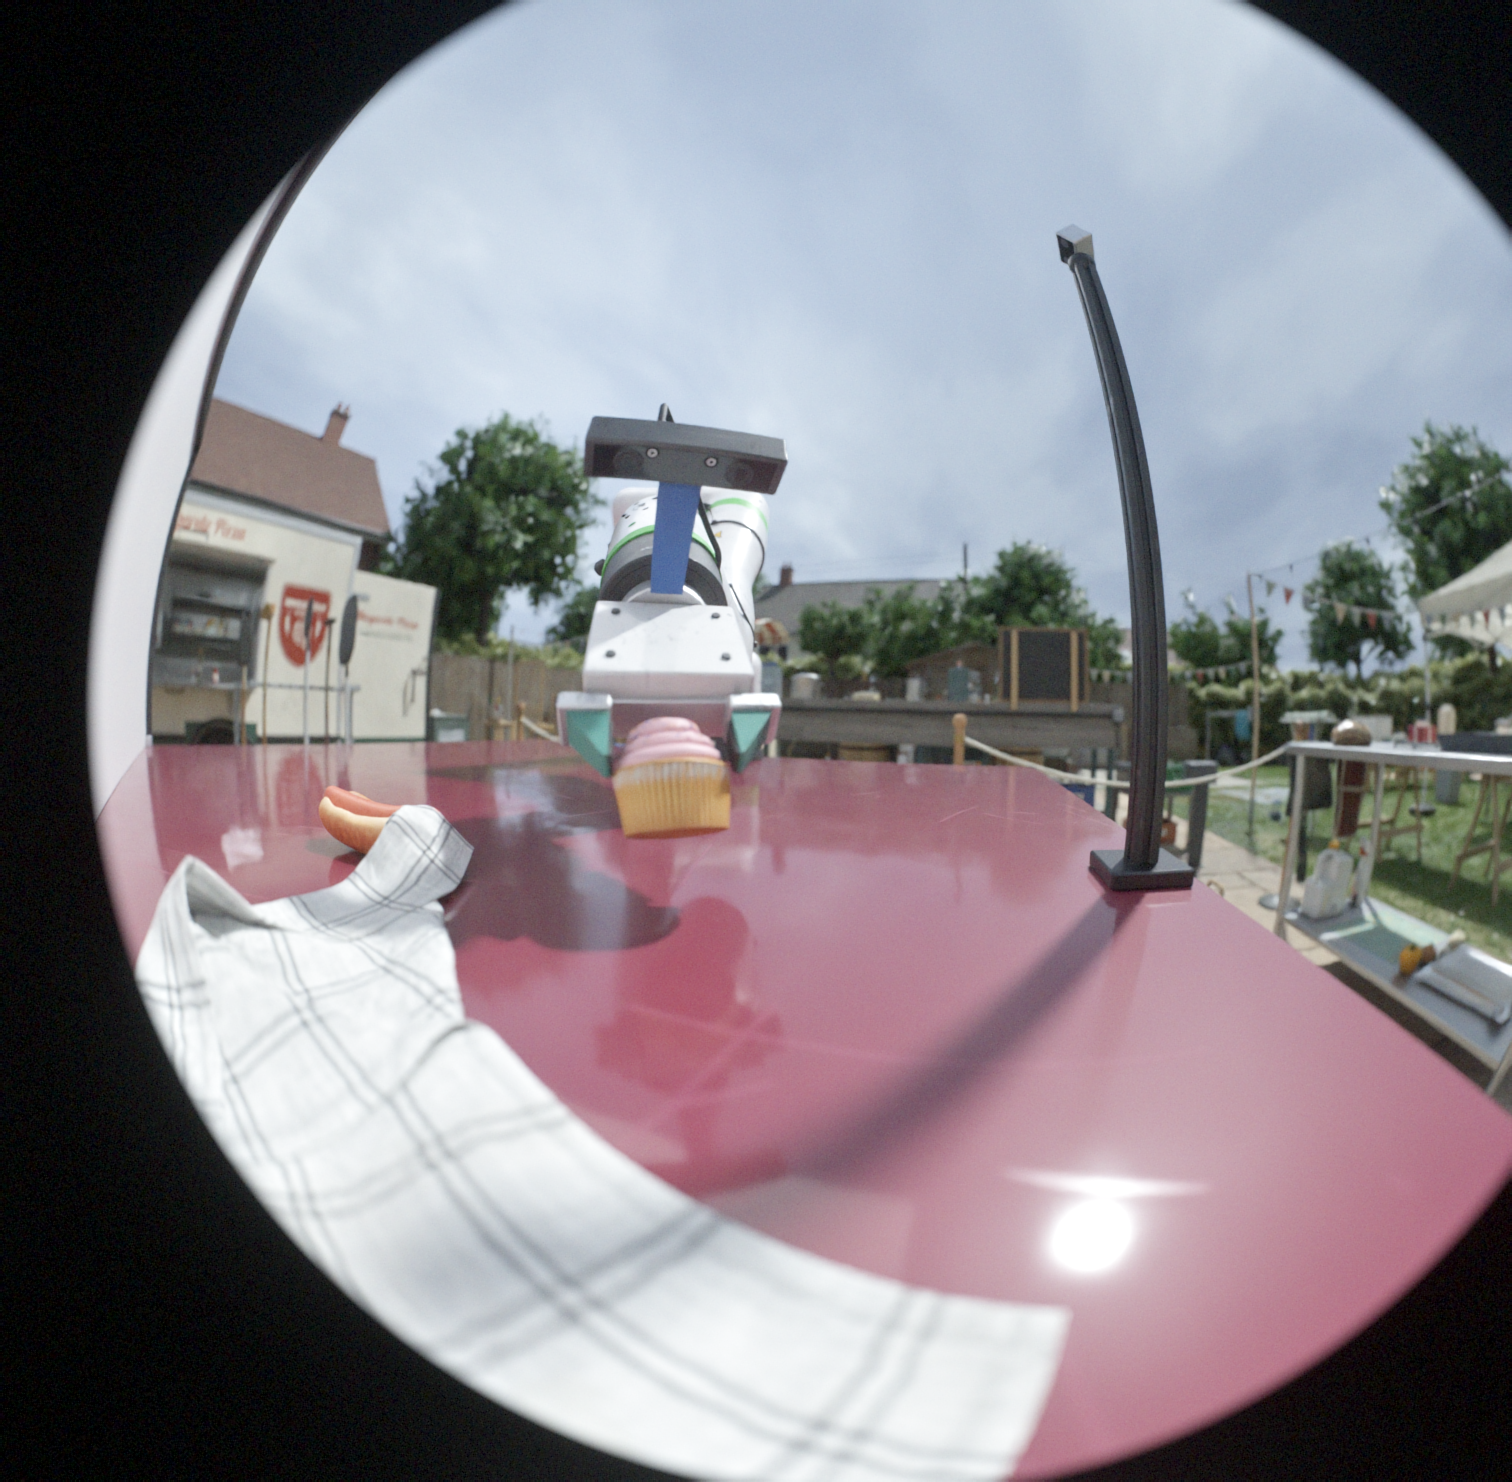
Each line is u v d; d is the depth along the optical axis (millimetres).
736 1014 145
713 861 324
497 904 192
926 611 13127
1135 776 298
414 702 3242
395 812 198
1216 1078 91
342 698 2423
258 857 113
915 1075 117
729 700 256
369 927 118
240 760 269
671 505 270
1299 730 1865
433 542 7161
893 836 426
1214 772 2687
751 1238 54
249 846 115
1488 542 4120
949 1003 159
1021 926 228
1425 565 5892
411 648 3180
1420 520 6015
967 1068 119
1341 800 1372
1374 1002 823
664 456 242
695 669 253
